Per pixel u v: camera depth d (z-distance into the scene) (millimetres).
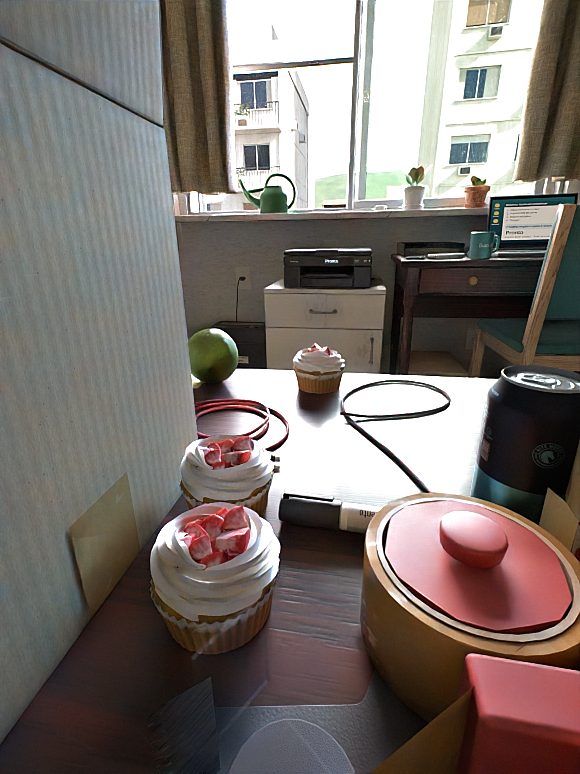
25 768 155
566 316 1349
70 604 194
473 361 1877
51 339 173
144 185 237
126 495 234
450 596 158
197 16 1694
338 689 177
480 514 203
